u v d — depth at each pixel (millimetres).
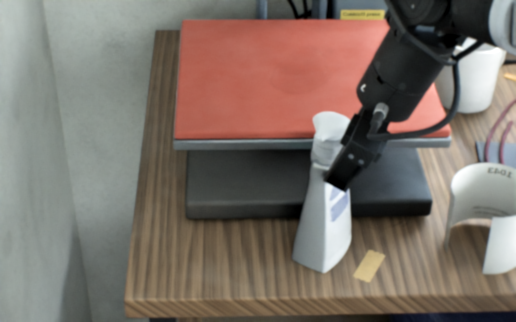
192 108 916
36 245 1218
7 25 1062
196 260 898
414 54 697
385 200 937
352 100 933
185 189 952
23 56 1147
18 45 1119
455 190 908
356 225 946
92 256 1613
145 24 1309
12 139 1084
